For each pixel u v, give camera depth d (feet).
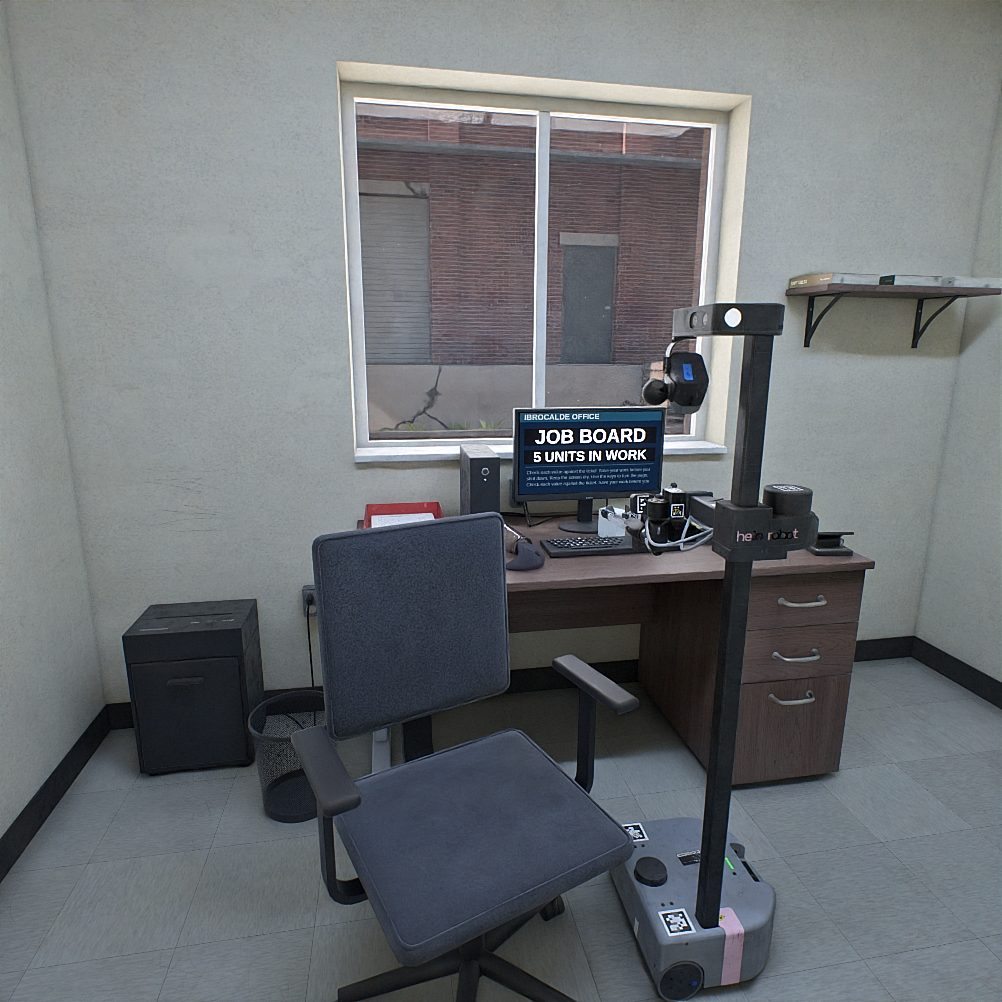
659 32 6.997
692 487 8.253
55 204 6.330
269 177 6.618
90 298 6.561
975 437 8.335
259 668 7.330
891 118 7.676
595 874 3.724
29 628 5.970
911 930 4.984
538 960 4.721
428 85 7.094
